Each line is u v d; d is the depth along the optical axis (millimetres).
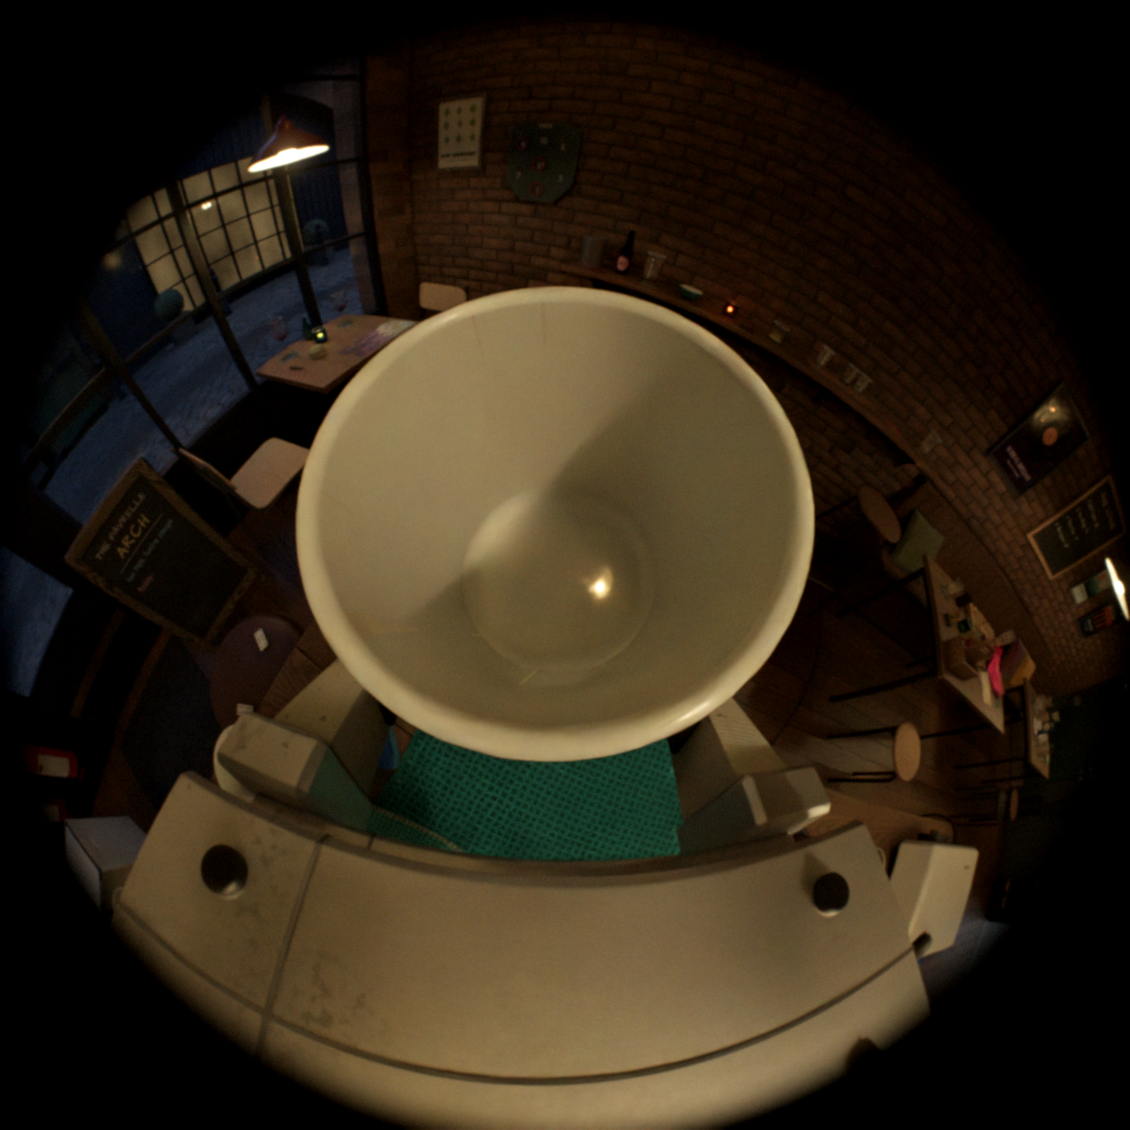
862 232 548
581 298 50
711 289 1139
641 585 126
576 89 446
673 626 77
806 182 507
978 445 821
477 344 58
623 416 81
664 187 799
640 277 1183
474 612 122
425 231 1288
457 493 98
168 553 762
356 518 53
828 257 731
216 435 1044
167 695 922
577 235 1144
